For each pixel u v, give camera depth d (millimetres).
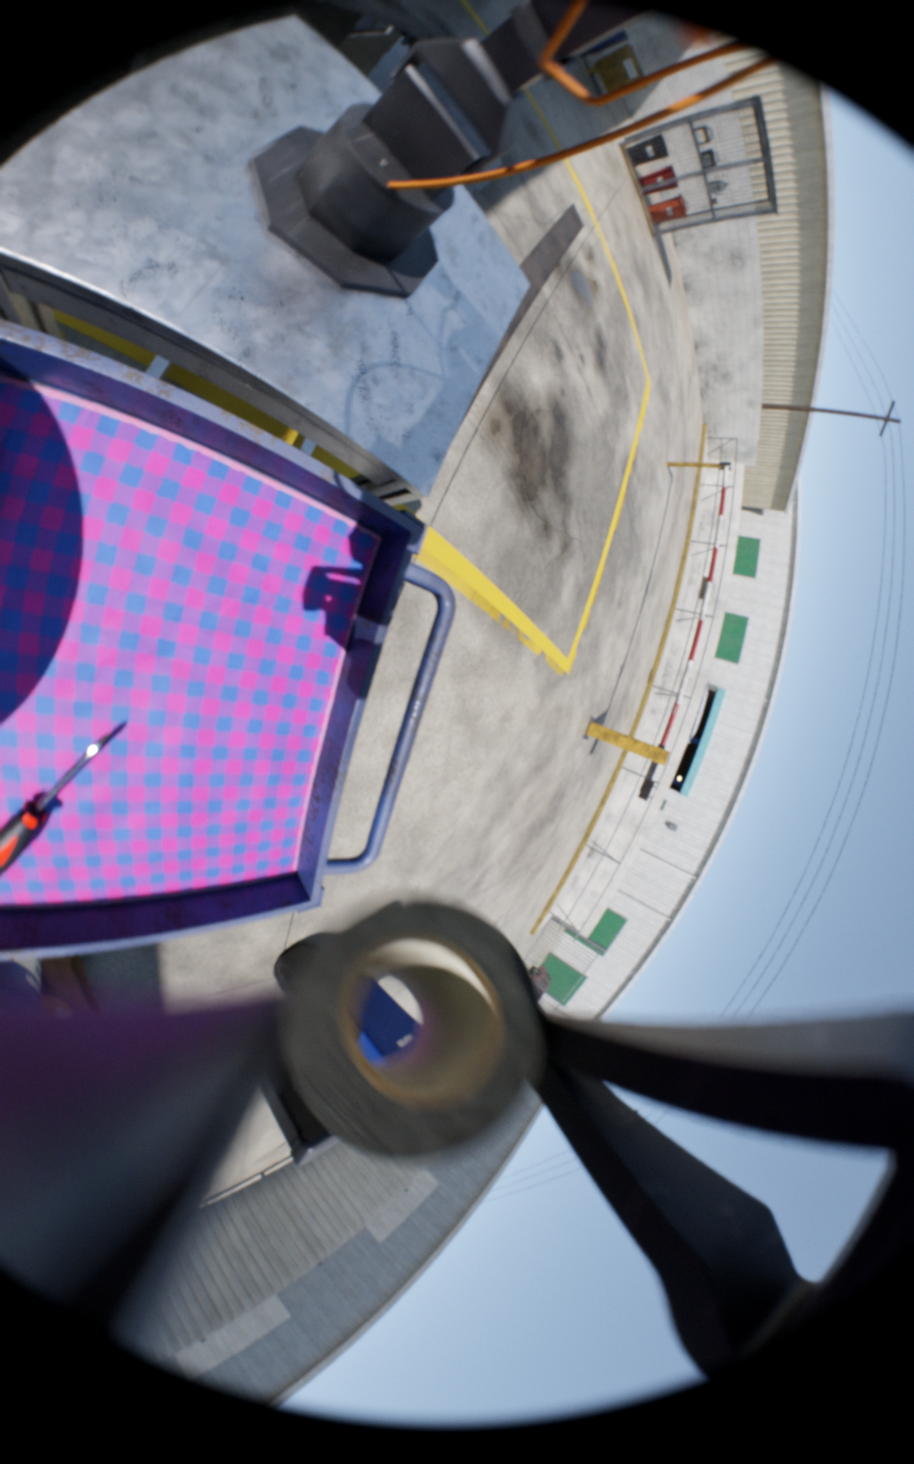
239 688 272
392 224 110
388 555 317
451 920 60
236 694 272
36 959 330
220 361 140
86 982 599
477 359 281
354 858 410
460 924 60
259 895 325
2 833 115
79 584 148
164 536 184
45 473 101
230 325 125
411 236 128
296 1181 2333
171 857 254
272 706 303
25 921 128
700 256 2210
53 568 130
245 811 310
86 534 140
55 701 153
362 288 164
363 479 353
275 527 247
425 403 267
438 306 217
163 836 245
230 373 156
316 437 244
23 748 137
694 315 3560
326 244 118
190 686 237
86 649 164
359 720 327
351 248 130
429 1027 64
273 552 254
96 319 74
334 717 346
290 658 302
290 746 332
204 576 218
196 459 177
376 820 405
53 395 80
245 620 257
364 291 168
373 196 82
